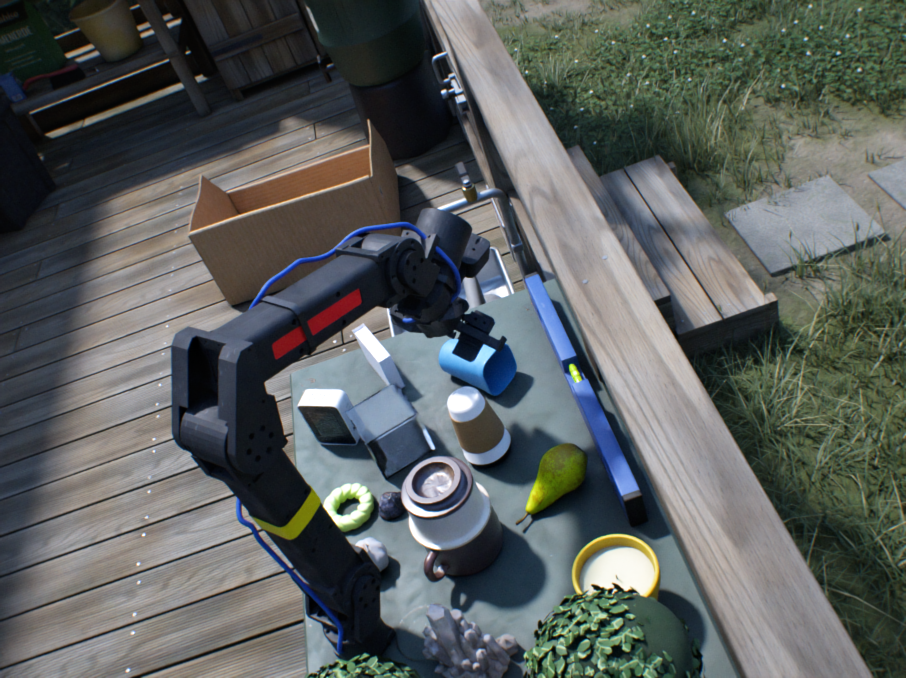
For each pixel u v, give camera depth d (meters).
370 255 0.893
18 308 3.413
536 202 1.283
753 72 3.907
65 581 2.311
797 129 3.553
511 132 1.443
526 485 1.131
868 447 2.359
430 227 0.983
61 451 2.705
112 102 4.645
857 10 4.026
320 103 3.904
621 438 1.138
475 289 1.699
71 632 2.181
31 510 2.550
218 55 4.007
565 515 1.081
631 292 1.087
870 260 2.628
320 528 0.892
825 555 2.157
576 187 1.279
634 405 0.959
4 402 2.986
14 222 3.874
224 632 2.041
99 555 2.341
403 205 3.108
